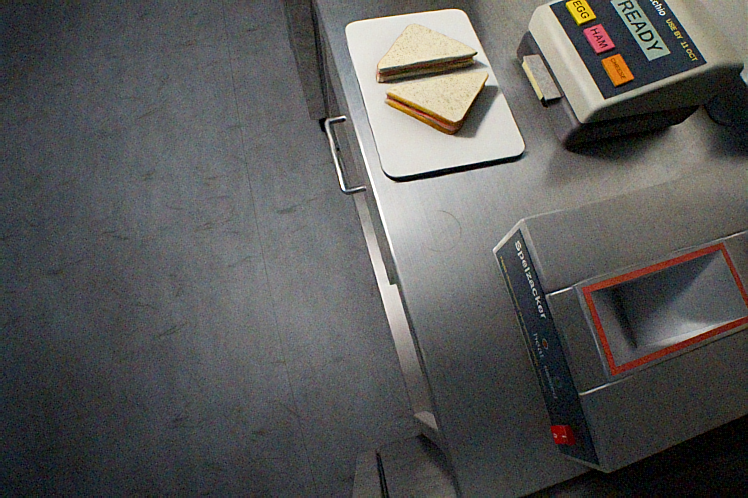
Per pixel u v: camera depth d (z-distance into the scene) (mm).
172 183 1563
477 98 598
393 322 1217
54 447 1267
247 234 1503
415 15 654
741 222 434
